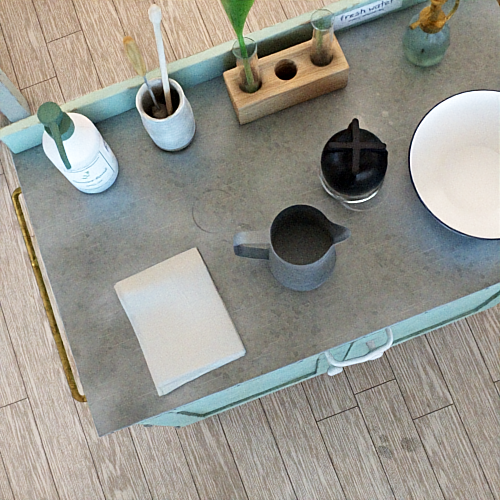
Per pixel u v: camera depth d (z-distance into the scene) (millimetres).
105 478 1790
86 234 1115
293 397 1807
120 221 1116
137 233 1110
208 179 1123
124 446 1805
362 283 1072
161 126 1044
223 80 1158
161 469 1787
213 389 1051
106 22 2074
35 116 1094
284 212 974
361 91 1139
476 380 1788
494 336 1809
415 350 1814
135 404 1053
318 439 1780
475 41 1147
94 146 1008
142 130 1148
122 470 1792
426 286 1065
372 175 1035
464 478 1737
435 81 1136
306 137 1128
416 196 1096
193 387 1053
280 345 1059
